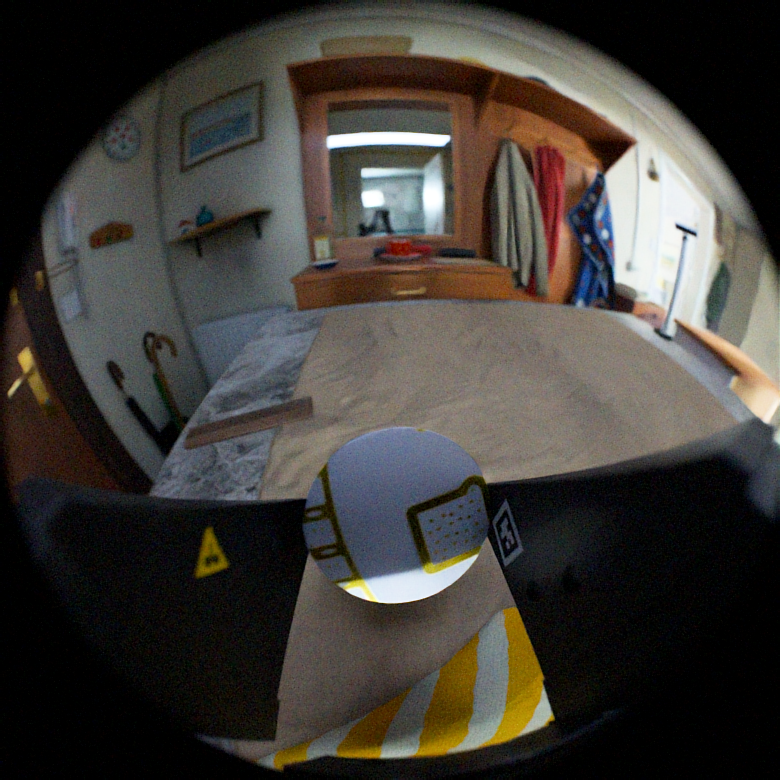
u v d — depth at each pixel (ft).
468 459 0.258
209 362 3.618
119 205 1.250
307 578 0.451
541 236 2.503
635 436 0.714
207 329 3.279
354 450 0.239
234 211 2.574
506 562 0.201
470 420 0.855
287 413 0.894
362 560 0.222
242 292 3.366
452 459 0.255
